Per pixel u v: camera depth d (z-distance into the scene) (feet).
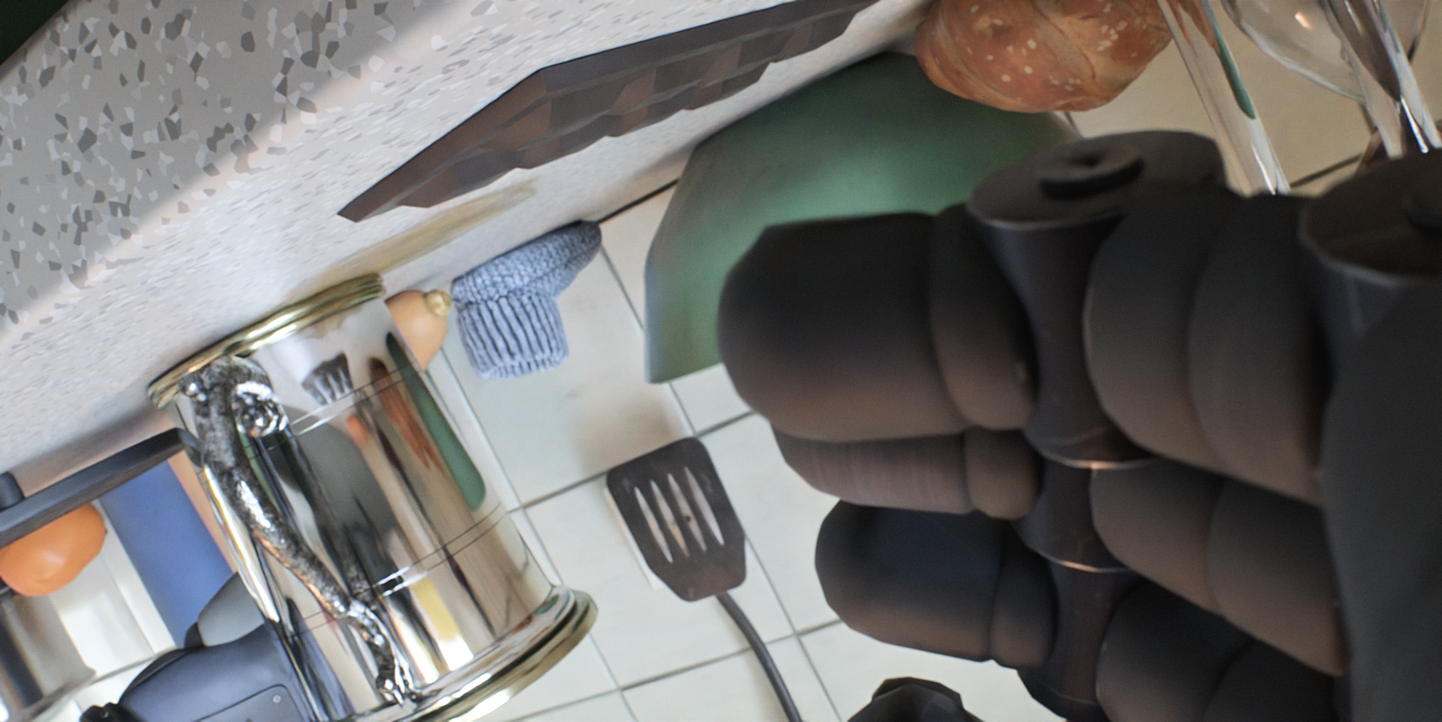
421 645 1.199
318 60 0.516
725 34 0.809
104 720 1.370
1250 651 0.264
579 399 2.827
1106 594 0.292
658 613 2.916
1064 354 0.191
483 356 2.131
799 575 2.765
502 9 0.499
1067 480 0.259
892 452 0.271
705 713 2.952
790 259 0.212
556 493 2.930
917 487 0.273
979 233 0.195
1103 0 1.186
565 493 2.910
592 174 1.493
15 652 2.916
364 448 1.206
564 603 1.317
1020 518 0.276
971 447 0.264
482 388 2.907
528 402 2.875
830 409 0.213
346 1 0.504
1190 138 0.196
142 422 1.685
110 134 0.566
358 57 0.509
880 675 2.767
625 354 2.757
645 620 2.934
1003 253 0.190
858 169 1.616
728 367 0.222
